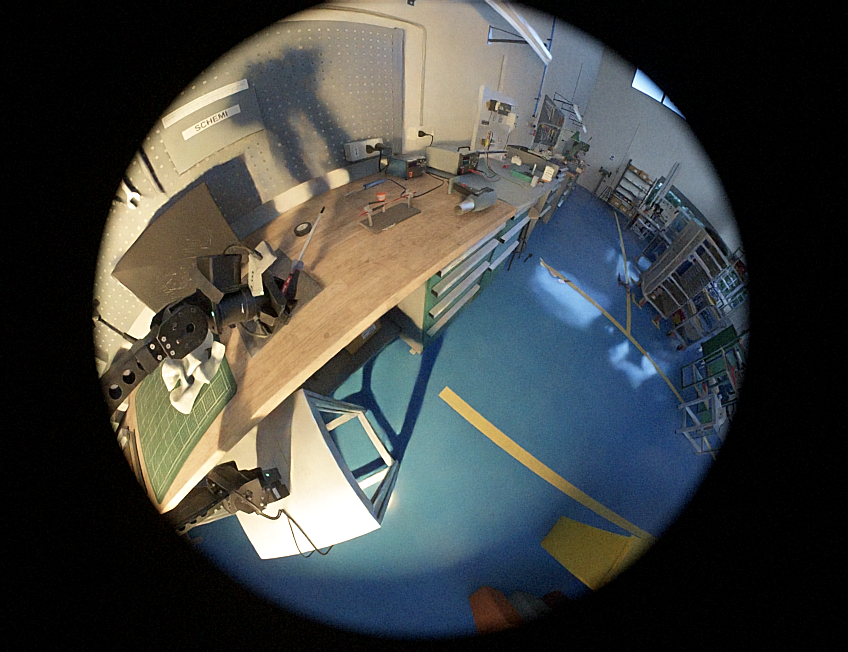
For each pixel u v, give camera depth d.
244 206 0.467
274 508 0.245
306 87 0.299
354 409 0.820
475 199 0.569
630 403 1.009
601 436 0.907
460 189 0.660
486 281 1.362
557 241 2.151
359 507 0.292
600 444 0.874
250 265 0.212
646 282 1.566
